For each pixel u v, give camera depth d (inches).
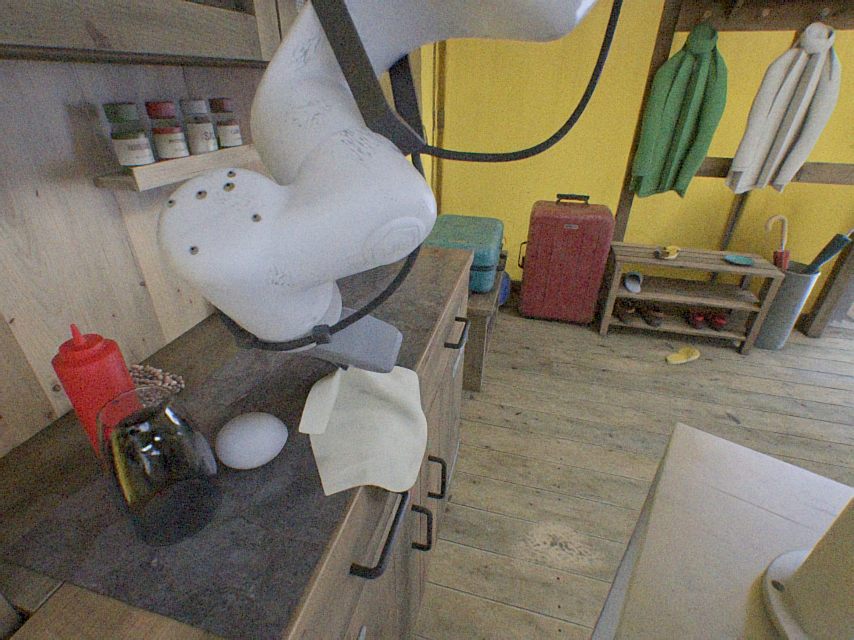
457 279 38.44
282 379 25.36
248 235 8.52
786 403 76.13
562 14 7.99
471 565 50.13
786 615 13.01
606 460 64.23
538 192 100.70
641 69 84.52
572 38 85.09
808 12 71.32
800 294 84.73
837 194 85.88
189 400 23.63
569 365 85.54
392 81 11.74
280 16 20.81
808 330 95.89
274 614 14.27
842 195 85.73
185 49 15.79
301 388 24.65
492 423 70.86
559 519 55.50
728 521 16.20
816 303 94.47
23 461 19.88
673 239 97.83
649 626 13.05
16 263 19.62
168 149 24.56
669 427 70.53
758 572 14.53
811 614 12.47
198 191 8.89
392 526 21.40
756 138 78.27
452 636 43.72
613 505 57.59
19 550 16.09
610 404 75.56
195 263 8.42
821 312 93.34
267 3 19.76
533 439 67.82
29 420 21.05
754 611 13.45
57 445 20.76
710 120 79.14
